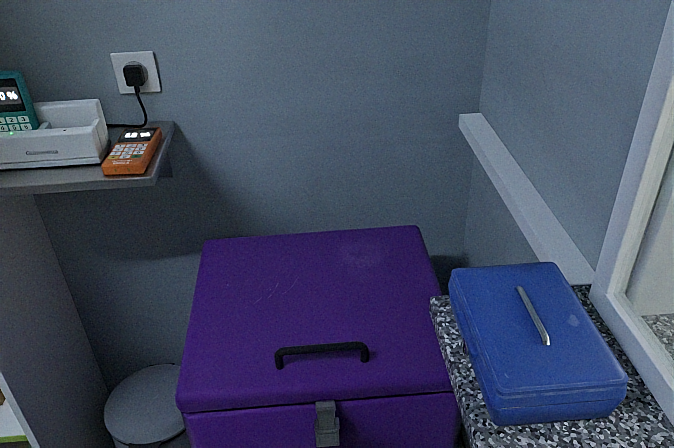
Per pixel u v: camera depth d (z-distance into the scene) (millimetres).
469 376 666
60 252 1424
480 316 651
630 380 652
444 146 1335
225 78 1209
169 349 1634
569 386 572
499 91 1148
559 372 580
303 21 1155
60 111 1084
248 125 1272
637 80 679
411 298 1080
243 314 1062
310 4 1138
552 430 603
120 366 1658
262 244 1240
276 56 1191
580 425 607
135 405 1444
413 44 1197
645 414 615
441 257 1518
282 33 1165
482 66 1234
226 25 1149
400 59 1213
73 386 1471
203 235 1426
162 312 1556
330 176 1358
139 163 1042
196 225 1408
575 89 832
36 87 1191
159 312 1555
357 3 1143
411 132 1309
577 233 858
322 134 1296
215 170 1328
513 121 1084
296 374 940
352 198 1396
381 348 980
